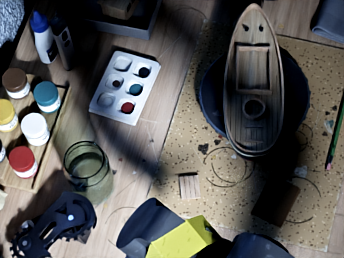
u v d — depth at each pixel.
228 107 1.244
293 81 1.299
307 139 1.277
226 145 1.282
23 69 1.377
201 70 1.348
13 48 1.441
